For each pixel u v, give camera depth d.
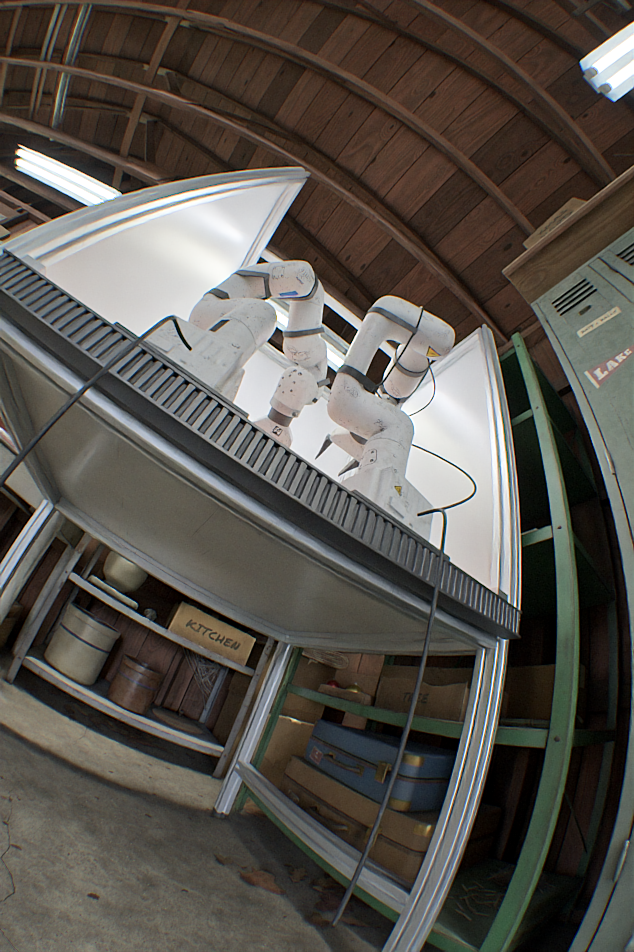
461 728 0.437
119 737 0.874
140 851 0.312
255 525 0.325
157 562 0.876
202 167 2.398
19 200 1.812
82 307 0.234
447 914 0.187
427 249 1.832
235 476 0.286
